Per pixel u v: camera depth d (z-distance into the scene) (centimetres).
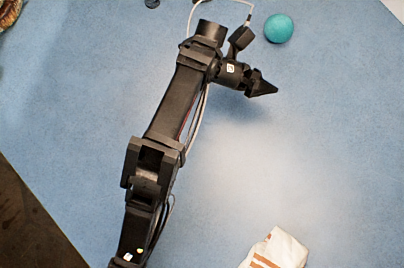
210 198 134.1
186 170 135.5
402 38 143.0
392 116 138.6
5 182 212.3
